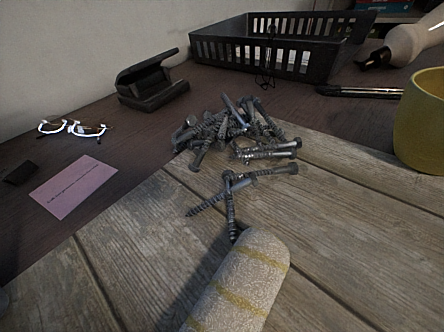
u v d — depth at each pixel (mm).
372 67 317
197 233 153
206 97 327
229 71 402
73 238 163
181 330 90
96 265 144
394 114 234
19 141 294
